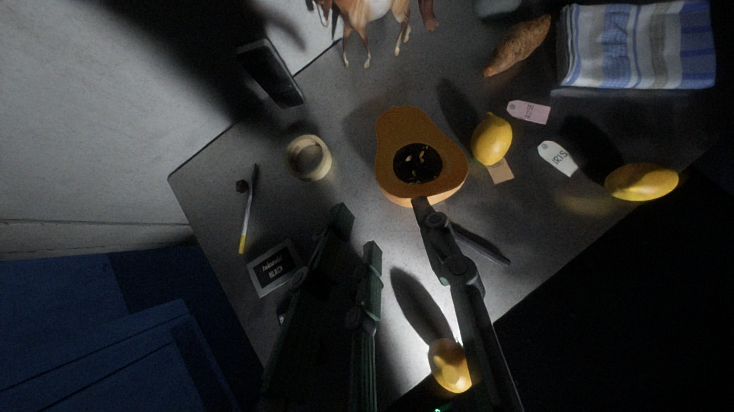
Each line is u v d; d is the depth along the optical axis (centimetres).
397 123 30.3
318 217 33.5
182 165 40.4
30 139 24.5
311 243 32.9
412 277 29.7
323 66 38.9
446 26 36.6
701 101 28.5
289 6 30.6
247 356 118.2
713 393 87.4
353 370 9.1
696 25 28.6
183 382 101.3
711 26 30.1
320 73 38.7
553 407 94.2
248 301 32.6
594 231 27.5
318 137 36.2
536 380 96.9
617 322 96.5
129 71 25.3
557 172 29.5
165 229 50.4
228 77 33.0
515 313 103.1
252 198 35.9
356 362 9.3
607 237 103.4
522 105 31.9
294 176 35.5
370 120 35.4
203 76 30.7
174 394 95.6
